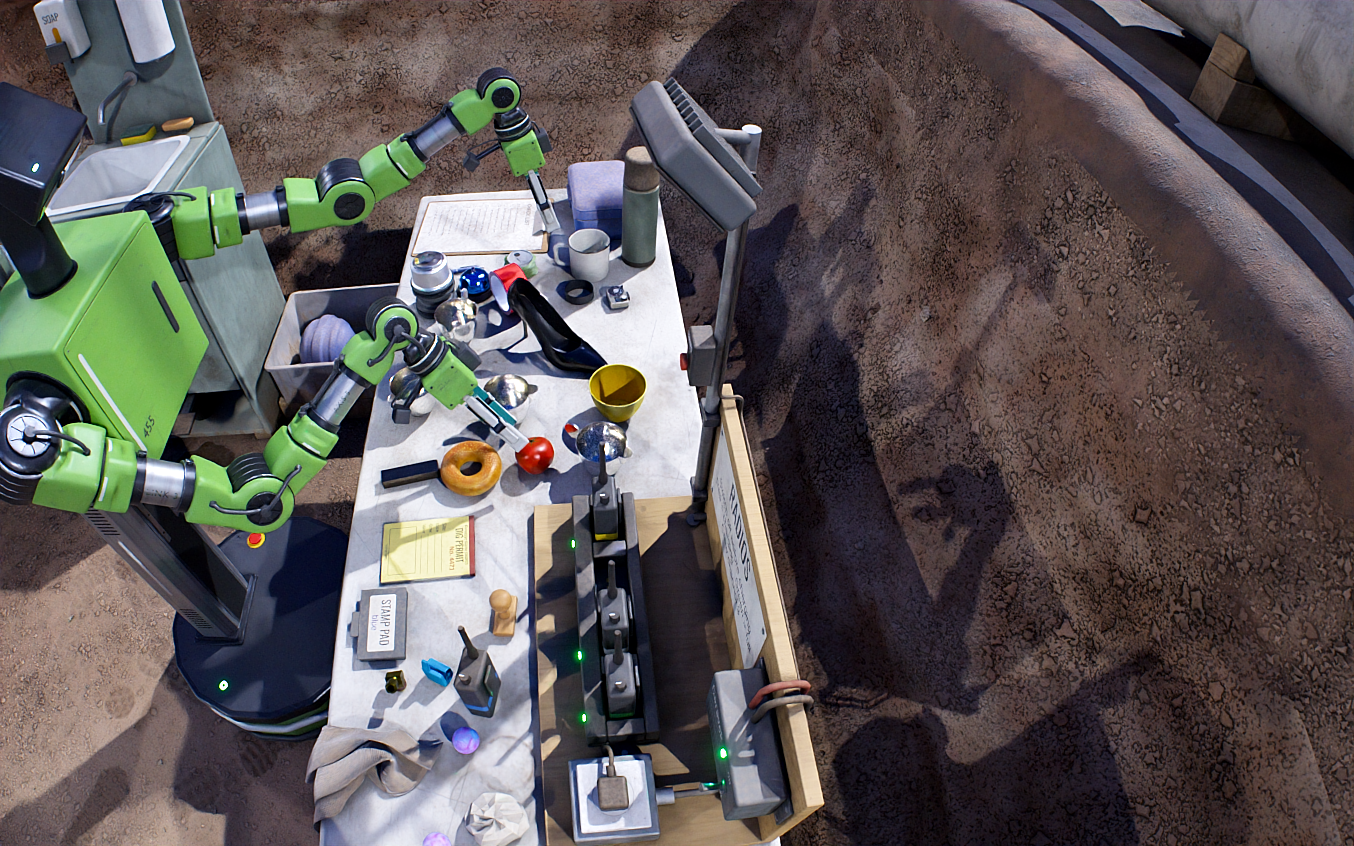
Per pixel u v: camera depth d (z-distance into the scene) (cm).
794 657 73.9
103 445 70.6
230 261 176.1
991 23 125.5
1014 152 122.2
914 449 148.2
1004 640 122.6
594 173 161.1
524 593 103.0
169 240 92.1
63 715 140.7
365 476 113.7
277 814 137.3
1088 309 105.5
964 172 136.7
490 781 84.9
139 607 164.5
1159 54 128.1
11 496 62.4
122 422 77.5
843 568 160.2
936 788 127.5
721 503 97.1
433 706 90.5
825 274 196.2
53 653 150.7
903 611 143.3
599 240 150.0
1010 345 125.6
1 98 56.5
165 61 146.4
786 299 208.7
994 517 129.2
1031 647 117.4
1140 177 91.6
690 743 89.0
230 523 85.0
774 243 219.9
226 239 98.2
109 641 156.5
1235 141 99.8
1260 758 71.5
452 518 109.4
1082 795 99.6
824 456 174.2
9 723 135.3
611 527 99.9
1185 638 86.4
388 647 93.6
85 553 171.9
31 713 138.7
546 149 118.3
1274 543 71.3
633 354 136.6
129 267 78.4
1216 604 80.9
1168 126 96.9
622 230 148.9
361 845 77.1
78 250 75.2
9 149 54.4
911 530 145.9
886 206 175.9
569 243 144.6
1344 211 90.2
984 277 131.7
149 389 84.1
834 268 193.5
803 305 200.7
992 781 116.5
